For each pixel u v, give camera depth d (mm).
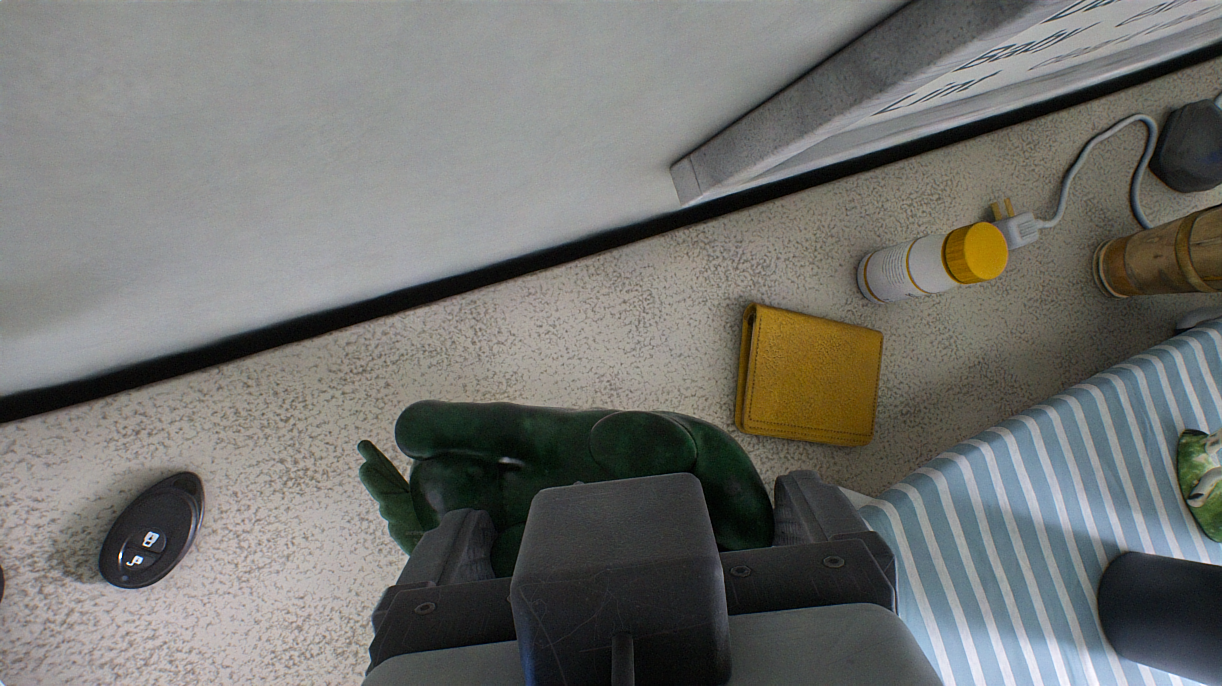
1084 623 538
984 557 507
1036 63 383
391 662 136
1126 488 564
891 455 626
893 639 126
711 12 179
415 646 143
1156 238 683
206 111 143
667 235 557
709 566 115
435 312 487
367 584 461
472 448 220
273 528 443
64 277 223
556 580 115
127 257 221
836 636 128
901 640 126
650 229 649
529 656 117
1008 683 507
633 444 206
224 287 305
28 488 403
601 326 531
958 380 659
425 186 249
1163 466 580
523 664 119
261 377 446
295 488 449
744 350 571
